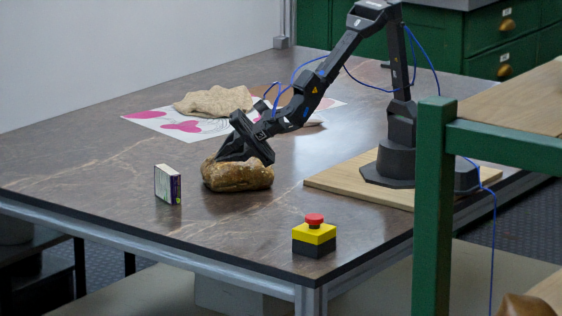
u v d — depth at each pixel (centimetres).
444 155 152.0
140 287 423.7
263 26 470.7
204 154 371.6
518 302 159.0
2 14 379.8
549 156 144.5
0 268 407.9
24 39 387.7
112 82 418.6
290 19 475.0
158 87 431.3
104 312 407.1
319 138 384.6
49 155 370.4
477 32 498.0
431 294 156.9
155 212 331.6
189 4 439.1
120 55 419.0
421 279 157.1
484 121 151.5
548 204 560.0
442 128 150.7
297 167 362.0
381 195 338.4
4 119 387.6
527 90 162.7
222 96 402.3
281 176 355.5
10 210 349.0
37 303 470.9
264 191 345.2
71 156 369.7
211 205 336.1
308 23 530.3
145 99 419.1
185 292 420.4
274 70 450.1
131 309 409.1
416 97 422.0
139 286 424.4
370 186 344.3
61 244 519.4
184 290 421.8
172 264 320.5
